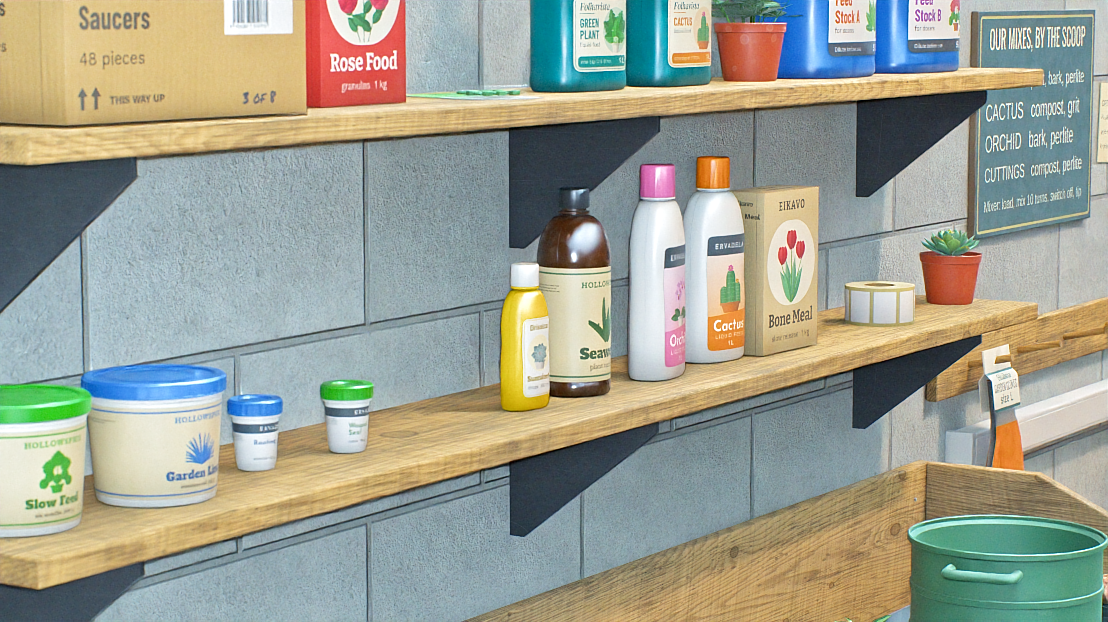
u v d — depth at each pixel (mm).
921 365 3781
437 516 2970
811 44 3326
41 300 2407
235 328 2645
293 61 2340
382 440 2654
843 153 3778
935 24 3583
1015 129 4271
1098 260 4662
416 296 2907
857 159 3802
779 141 3609
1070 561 3497
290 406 2729
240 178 2636
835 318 3647
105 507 2309
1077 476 4645
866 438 3905
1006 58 4221
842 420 3833
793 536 3631
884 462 3964
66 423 2184
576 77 2882
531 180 3023
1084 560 3513
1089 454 4687
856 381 3840
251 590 2695
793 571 3638
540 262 2935
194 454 2309
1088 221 4609
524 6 3052
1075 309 4525
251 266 2660
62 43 2115
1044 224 4403
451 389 2977
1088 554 3508
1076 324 4533
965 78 3560
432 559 2967
